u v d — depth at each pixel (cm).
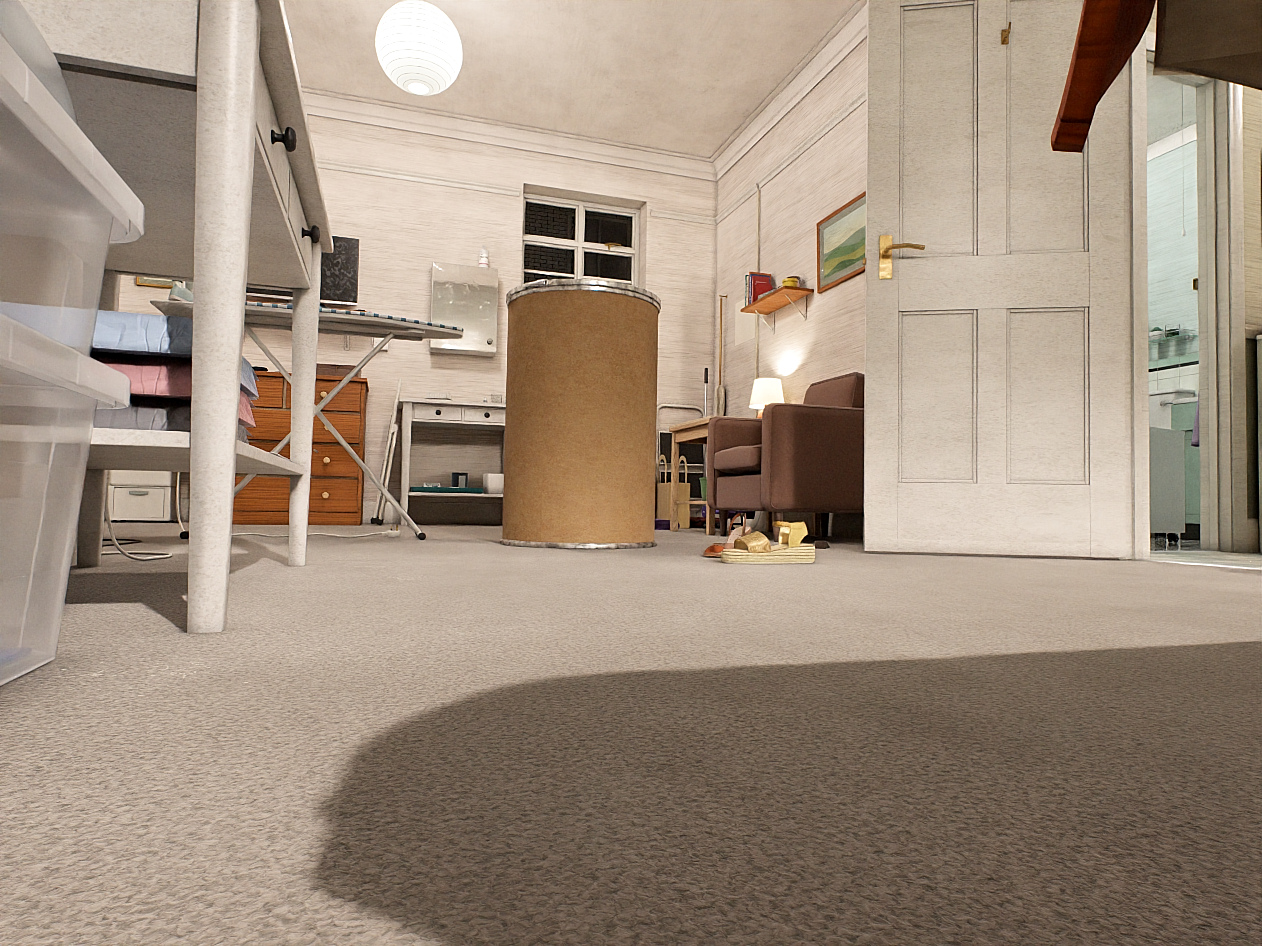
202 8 83.8
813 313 432.6
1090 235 246.9
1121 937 26.6
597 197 544.3
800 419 324.1
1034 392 248.9
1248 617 111.3
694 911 27.8
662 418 548.7
